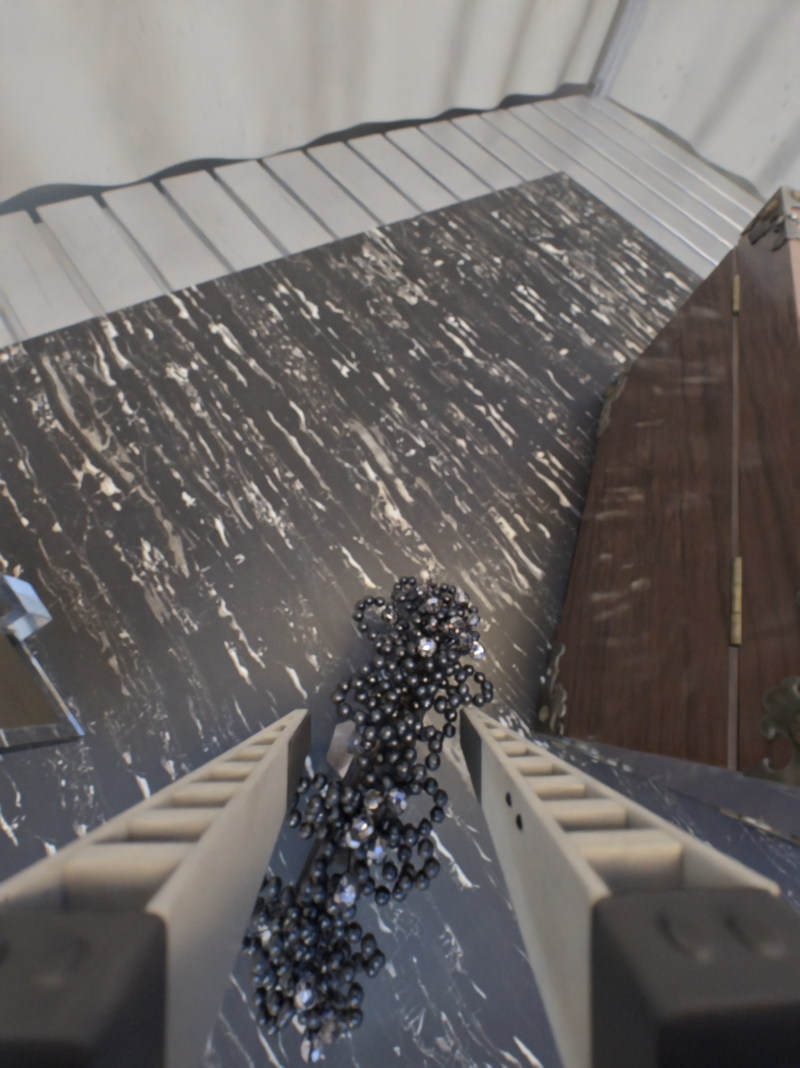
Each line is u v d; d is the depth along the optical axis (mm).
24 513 243
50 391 279
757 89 532
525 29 531
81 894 53
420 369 338
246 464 278
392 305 366
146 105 357
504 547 282
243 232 378
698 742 128
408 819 209
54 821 187
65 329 302
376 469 292
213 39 348
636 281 440
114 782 197
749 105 546
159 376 297
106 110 337
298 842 198
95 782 195
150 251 350
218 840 58
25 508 244
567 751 233
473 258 413
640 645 176
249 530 259
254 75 378
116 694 212
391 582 259
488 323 375
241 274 353
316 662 233
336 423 303
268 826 82
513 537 286
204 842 57
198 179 401
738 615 133
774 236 202
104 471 261
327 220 404
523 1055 178
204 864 53
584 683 206
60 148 348
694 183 566
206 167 504
